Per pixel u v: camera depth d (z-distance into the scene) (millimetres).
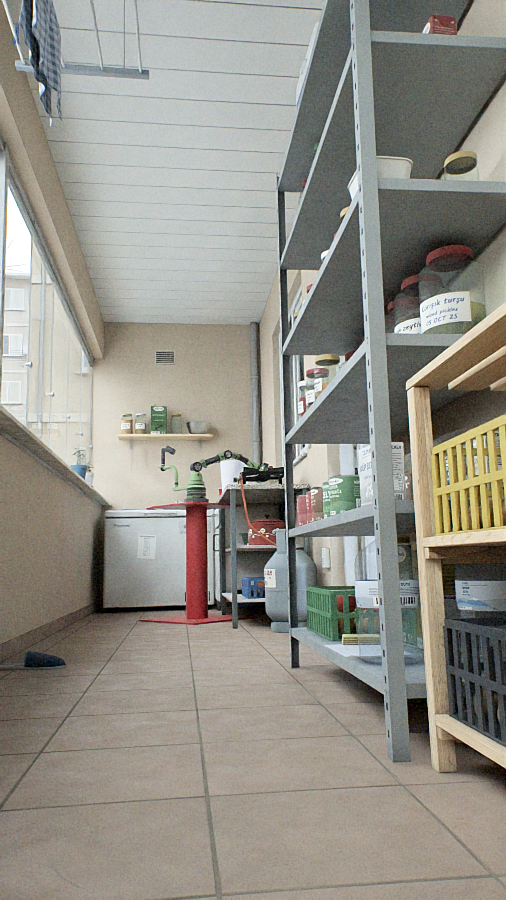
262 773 1230
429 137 1895
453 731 1147
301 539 4470
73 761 1339
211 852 904
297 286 4827
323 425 2248
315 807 1057
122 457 6417
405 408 2024
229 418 6595
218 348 6703
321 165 2011
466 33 1920
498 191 1518
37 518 3484
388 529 1355
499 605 1420
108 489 6352
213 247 5117
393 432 2399
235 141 3855
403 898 775
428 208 1574
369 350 1421
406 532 2293
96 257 5246
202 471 6478
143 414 6365
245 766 1274
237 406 6624
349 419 2162
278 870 848
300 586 3666
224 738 1480
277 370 5790
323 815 1024
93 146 3878
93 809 1073
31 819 1041
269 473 4183
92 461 6379
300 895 785
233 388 6651
